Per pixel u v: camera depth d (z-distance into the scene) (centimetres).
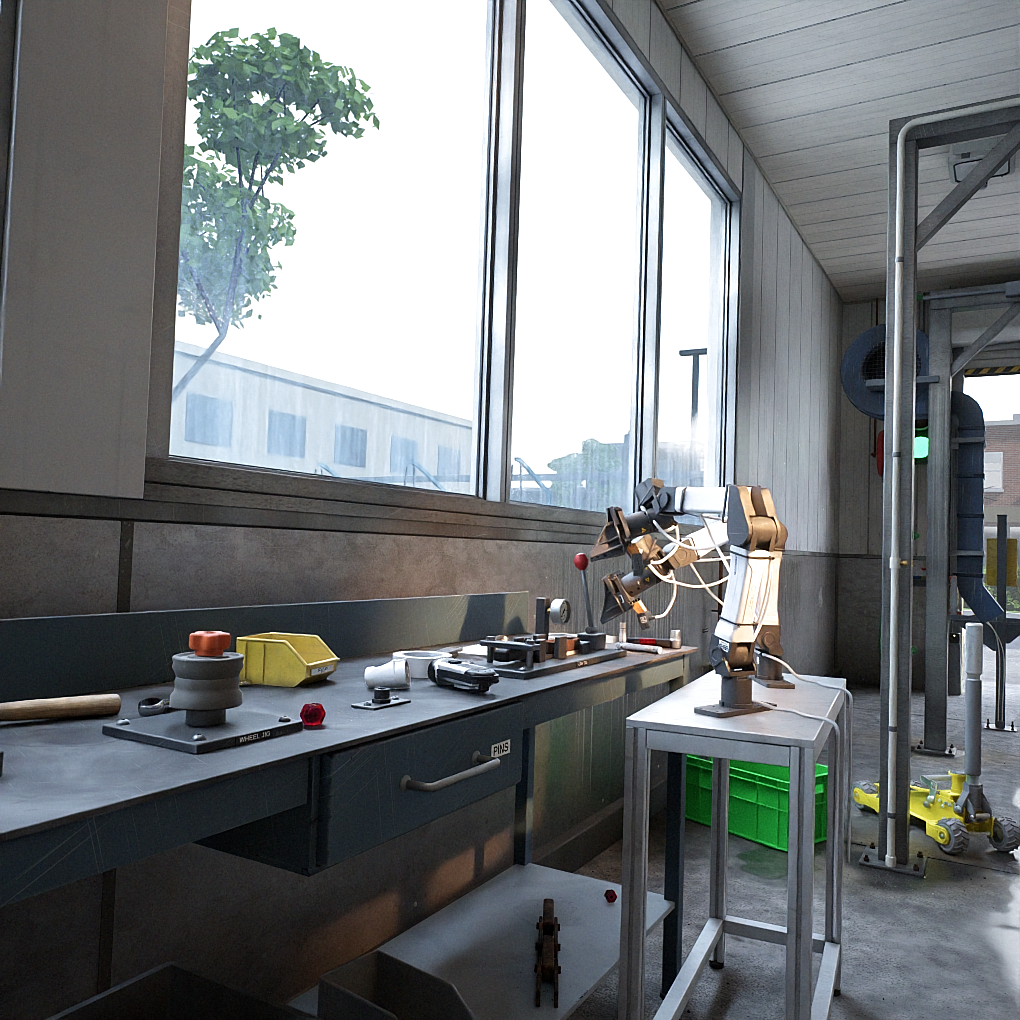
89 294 147.2
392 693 141.0
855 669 803.7
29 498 139.2
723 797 239.6
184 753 97.0
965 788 346.8
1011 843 339.5
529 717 151.3
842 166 541.5
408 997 157.0
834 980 208.0
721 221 513.2
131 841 82.3
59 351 142.6
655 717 167.4
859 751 517.4
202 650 106.9
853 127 492.3
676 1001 193.6
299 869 103.8
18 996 138.5
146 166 156.8
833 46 415.4
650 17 378.5
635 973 162.6
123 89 152.6
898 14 389.5
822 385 739.3
